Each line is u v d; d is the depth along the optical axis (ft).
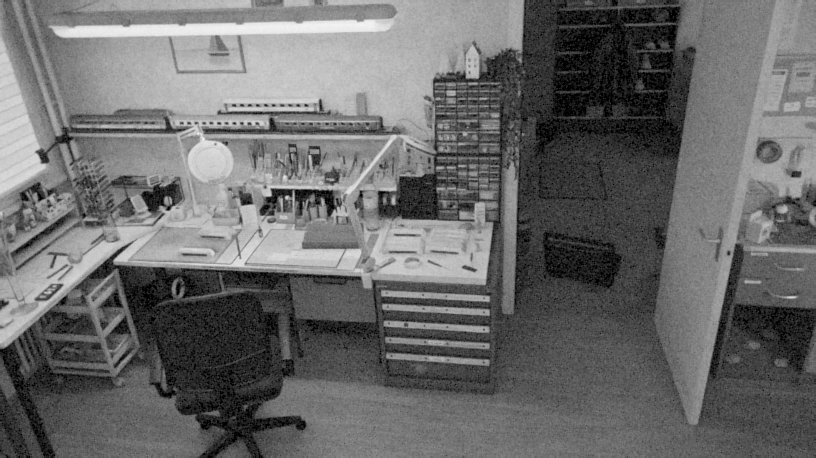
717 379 11.705
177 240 12.493
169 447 11.041
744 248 10.318
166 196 13.667
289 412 11.609
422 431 11.019
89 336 11.957
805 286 10.508
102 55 12.785
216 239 12.438
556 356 12.554
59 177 13.167
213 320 8.705
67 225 12.616
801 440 10.429
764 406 11.115
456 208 12.409
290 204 12.979
